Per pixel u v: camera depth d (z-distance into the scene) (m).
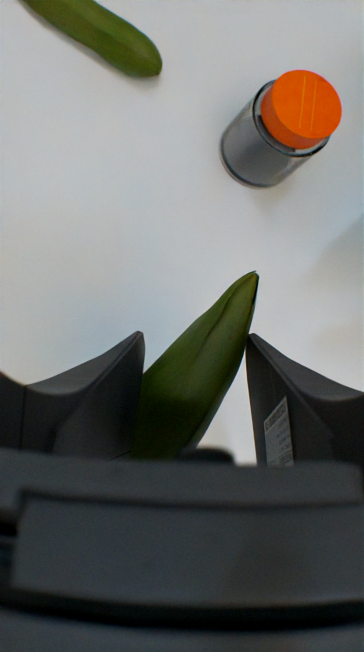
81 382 0.088
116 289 0.300
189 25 0.275
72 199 0.287
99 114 0.280
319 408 0.070
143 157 0.288
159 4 0.270
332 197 0.307
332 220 0.310
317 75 0.196
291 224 0.307
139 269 0.300
